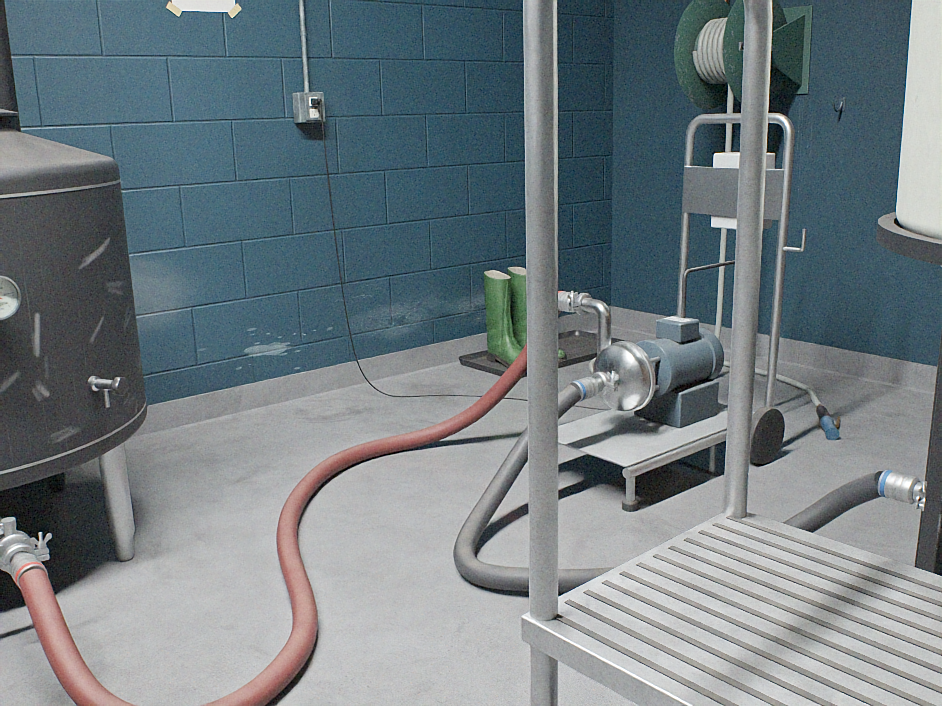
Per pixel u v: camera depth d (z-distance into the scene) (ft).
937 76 4.222
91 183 6.318
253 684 5.219
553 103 2.640
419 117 11.552
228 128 9.987
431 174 11.833
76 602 6.499
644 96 13.232
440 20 11.481
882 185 10.743
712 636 2.932
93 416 6.447
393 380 11.884
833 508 6.252
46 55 8.683
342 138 10.910
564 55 12.915
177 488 8.529
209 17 9.622
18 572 5.455
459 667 5.625
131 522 7.055
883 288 10.969
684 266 9.334
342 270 11.249
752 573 3.326
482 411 9.264
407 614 6.251
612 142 13.854
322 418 10.442
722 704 2.585
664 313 13.690
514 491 8.263
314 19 10.392
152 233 9.669
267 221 10.491
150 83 9.362
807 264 11.704
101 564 7.066
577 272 13.885
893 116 10.486
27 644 5.969
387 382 11.801
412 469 8.850
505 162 12.586
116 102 9.182
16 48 8.504
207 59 9.694
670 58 12.756
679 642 2.905
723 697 2.620
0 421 5.869
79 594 6.611
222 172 10.038
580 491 8.221
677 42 10.817
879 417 9.934
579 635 2.964
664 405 8.525
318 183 10.818
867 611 3.043
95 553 7.252
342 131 10.892
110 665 5.720
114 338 6.656
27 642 5.992
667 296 13.586
